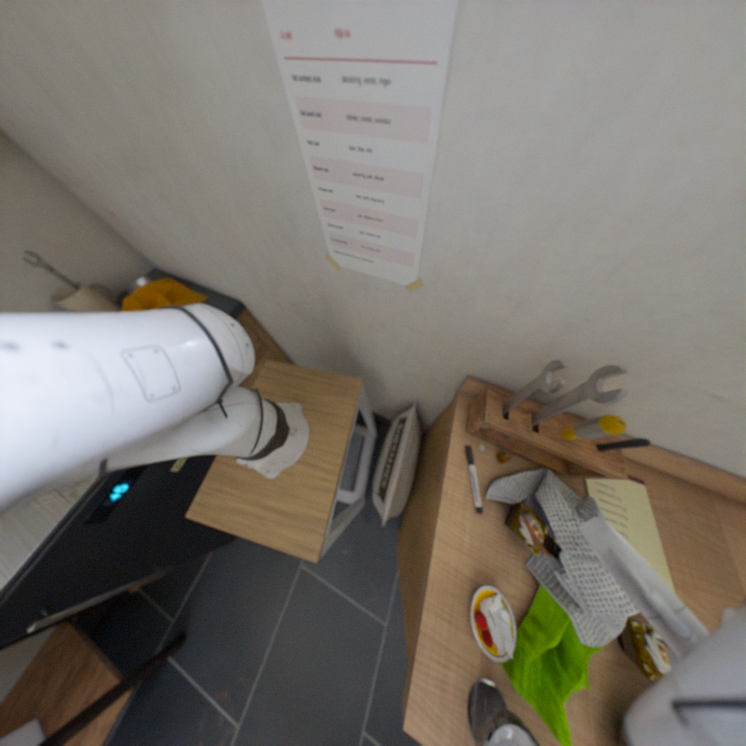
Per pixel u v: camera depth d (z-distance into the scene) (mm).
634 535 391
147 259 789
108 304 668
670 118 137
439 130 188
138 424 148
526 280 263
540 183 188
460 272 293
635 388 325
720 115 129
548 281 253
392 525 1118
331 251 362
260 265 494
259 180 309
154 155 354
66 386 111
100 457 134
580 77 139
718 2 106
